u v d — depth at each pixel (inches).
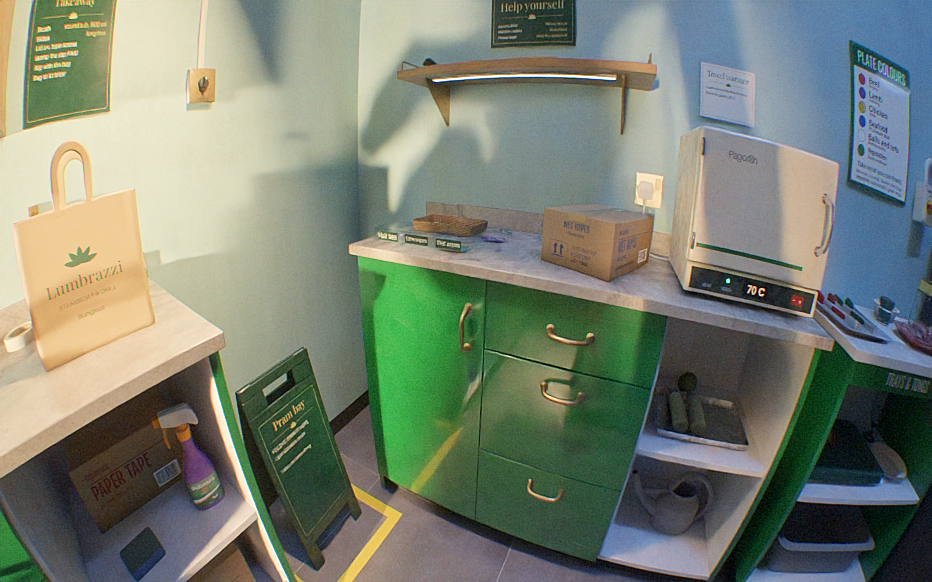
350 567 37.37
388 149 53.68
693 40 30.95
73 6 12.19
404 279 36.84
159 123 25.52
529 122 43.13
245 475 21.98
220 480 23.75
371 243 38.68
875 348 16.38
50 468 13.76
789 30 24.06
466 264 32.16
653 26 32.75
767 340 30.43
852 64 19.90
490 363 34.60
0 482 4.79
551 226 32.57
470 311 34.05
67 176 16.91
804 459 22.32
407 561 39.28
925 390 12.26
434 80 40.80
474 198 49.33
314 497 37.89
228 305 37.96
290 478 35.01
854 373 17.61
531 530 38.01
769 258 21.54
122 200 15.00
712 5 28.36
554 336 29.21
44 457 13.20
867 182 22.58
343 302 58.94
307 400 39.22
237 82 33.43
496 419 36.00
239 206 37.61
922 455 13.71
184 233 31.00
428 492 44.31
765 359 30.22
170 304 21.32
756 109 29.41
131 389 12.64
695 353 39.43
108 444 17.36
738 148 20.96
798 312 21.13
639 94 36.02
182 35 25.00
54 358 11.13
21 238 8.50
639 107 36.45
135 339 16.05
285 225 45.12
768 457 24.77
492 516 40.19
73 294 12.40
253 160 38.30
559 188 43.65
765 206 20.86
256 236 40.80
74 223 12.00
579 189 42.52
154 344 15.92
